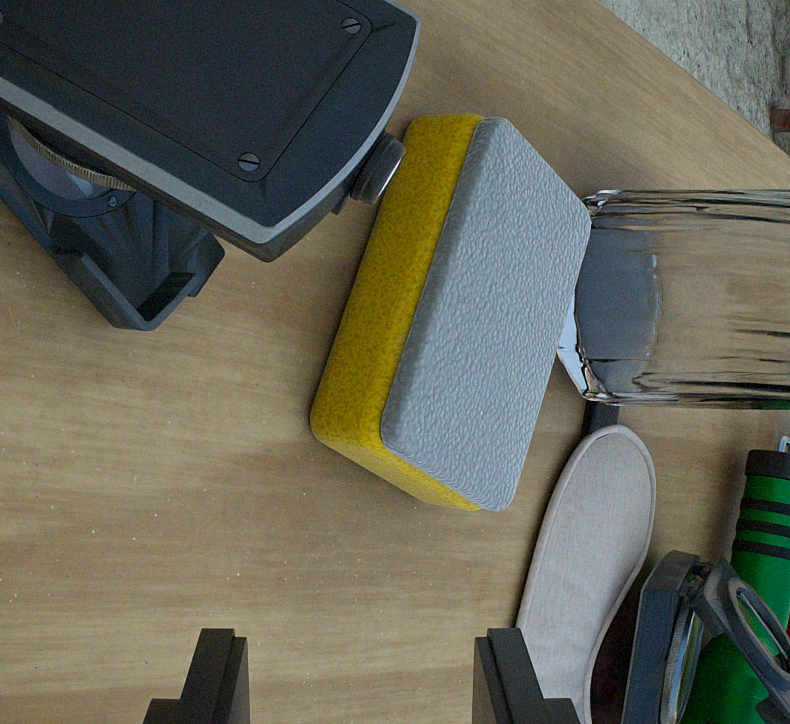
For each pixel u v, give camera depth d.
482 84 0.404
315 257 0.351
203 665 0.185
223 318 0.327
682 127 0.521
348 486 0.375
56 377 0.287
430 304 0.344
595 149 0.465
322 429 0.351
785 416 0.654
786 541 0.574
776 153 0.608
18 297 0.276
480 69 0.402
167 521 0.319
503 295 0.368
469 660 0.438
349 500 0.376
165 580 0.321
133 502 0.310
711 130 0.544
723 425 0.588
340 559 0.376
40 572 0.289
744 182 0.579
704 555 0.589
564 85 0.443
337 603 0.377
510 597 0.454
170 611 0.324
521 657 0.188
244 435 0.338
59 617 0.295
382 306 0.352
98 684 0.307
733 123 0.563
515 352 0.376
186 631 0.329
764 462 0.581
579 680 0.492
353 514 0.378
